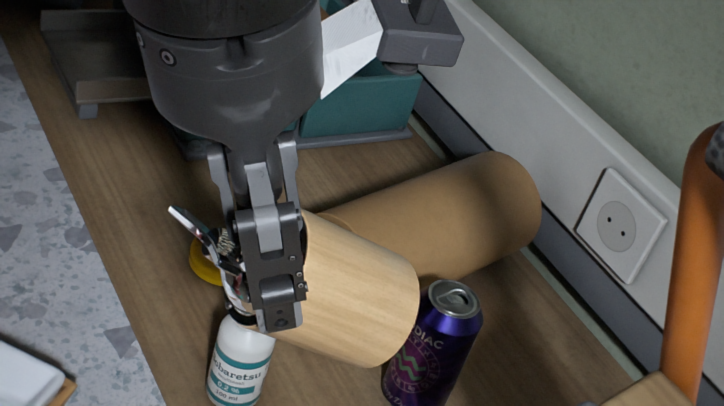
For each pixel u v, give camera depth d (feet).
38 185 3.058
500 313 3.154
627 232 3.012
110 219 3.024
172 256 2.963
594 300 3.283
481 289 3.228
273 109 1.240
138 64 3.567
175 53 1.174
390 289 1.649
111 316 2.698
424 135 4.212
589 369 3.049
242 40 1.208
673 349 1.581
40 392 2.281
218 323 2.788
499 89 3.505
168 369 2.605
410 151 3.801
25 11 3.885
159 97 1.264
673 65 3.017
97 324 2.661
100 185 3.143
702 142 1.209
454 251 2.913
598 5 3.256
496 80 3.513
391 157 3.731
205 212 3.173
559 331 3.159
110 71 3.480
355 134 3.746
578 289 3.343
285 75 1.219
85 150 3.269
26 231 2.880
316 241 1.553
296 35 1.198
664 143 3.083
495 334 3.065
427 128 4.187
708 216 1.295
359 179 3.555
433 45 1.302
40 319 2.623
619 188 3.021
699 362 1.606
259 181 1.283
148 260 2.922
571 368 3.031
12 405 2.286
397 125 3.834
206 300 2.850
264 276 1.305
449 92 3.764
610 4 3.210
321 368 2.753
